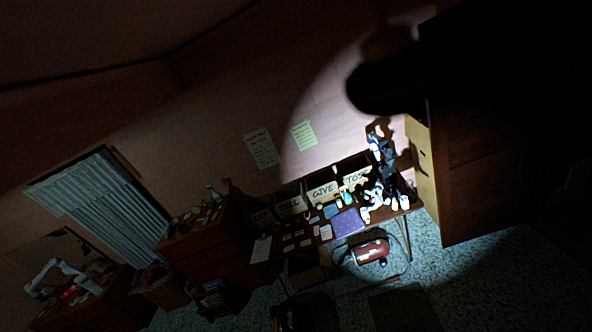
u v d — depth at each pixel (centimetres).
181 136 227.7
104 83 125.3
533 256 188.6
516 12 126.2
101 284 295.4
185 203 269.2
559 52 139.7
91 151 226.3
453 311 182.6
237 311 269.1
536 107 153.2
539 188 194.4
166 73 185.5
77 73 112.8
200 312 257.9
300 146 240.0
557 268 177.0
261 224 251.4
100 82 122.4
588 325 148.7
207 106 214.4
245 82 205.7
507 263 192.2
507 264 191.6
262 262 213.4
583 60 174.9
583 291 161.7
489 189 186.9
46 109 94.6
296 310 223.8
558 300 164.0
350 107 222.3
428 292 200.2
